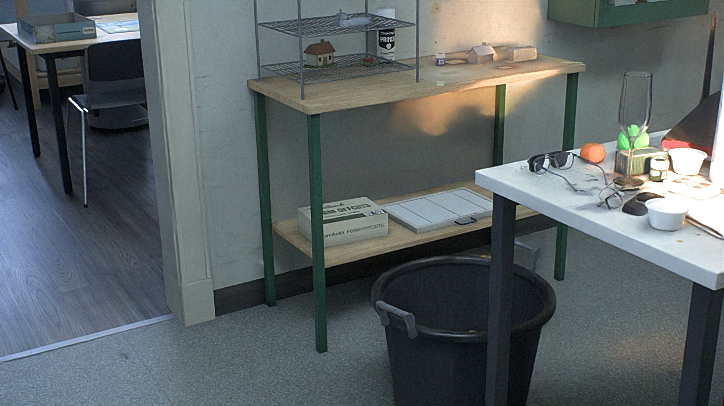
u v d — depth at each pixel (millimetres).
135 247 3789
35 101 6084
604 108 3884
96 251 3755
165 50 2789
